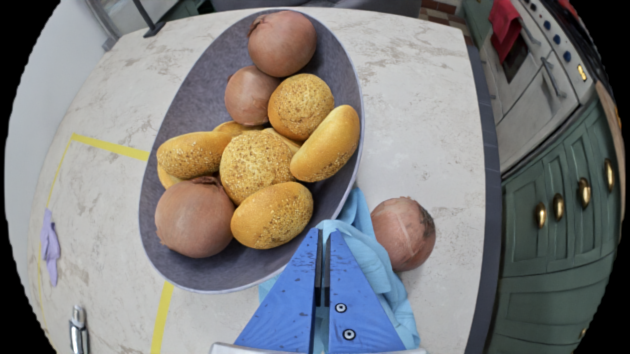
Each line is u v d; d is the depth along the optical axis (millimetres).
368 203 282
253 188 194
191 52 444
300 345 56
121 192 328
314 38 218
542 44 552
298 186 193
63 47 367
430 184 282
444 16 1656
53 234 297
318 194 262
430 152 298
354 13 434
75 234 309
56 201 348
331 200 224
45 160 419
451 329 214
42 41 223
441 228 260
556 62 485
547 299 459
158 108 388
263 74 245
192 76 259
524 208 744
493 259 239
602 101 246
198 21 503
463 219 260
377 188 287
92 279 273
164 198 170
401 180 288
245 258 218
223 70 282
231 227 182
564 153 515
